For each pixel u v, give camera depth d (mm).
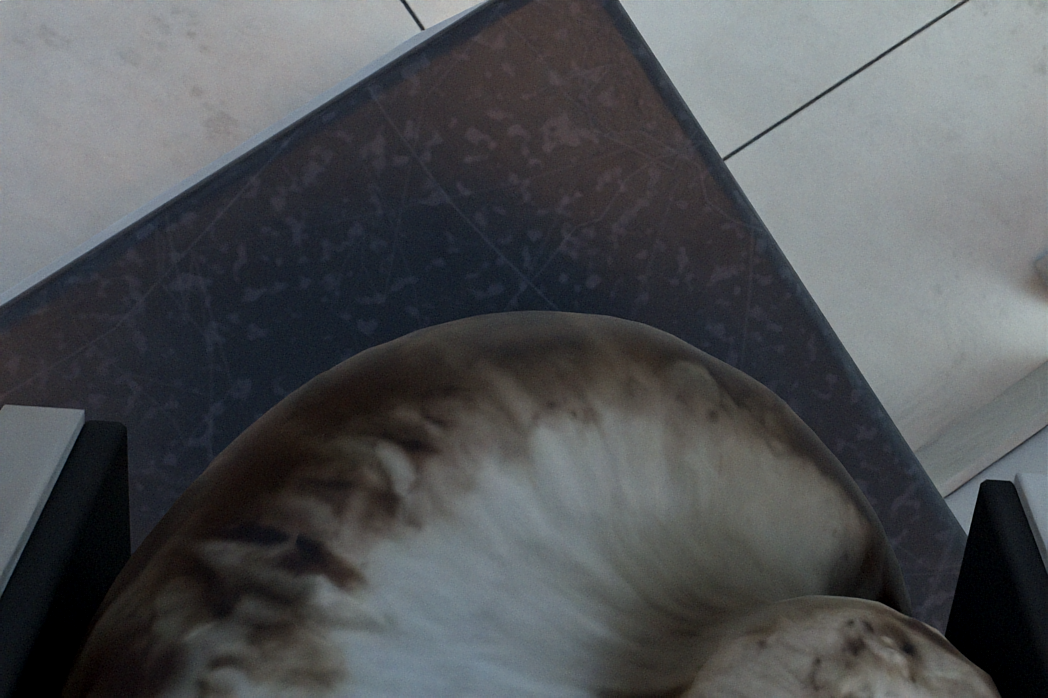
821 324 171
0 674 70
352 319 158
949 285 1145
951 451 1125
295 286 156
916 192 1128
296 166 154
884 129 1115
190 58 991
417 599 73
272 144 154
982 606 95
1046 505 96
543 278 162
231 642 69
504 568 76
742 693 76
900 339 1141
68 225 987
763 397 93
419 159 157
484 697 74
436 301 159
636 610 79
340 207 156
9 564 76
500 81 158
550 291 162
